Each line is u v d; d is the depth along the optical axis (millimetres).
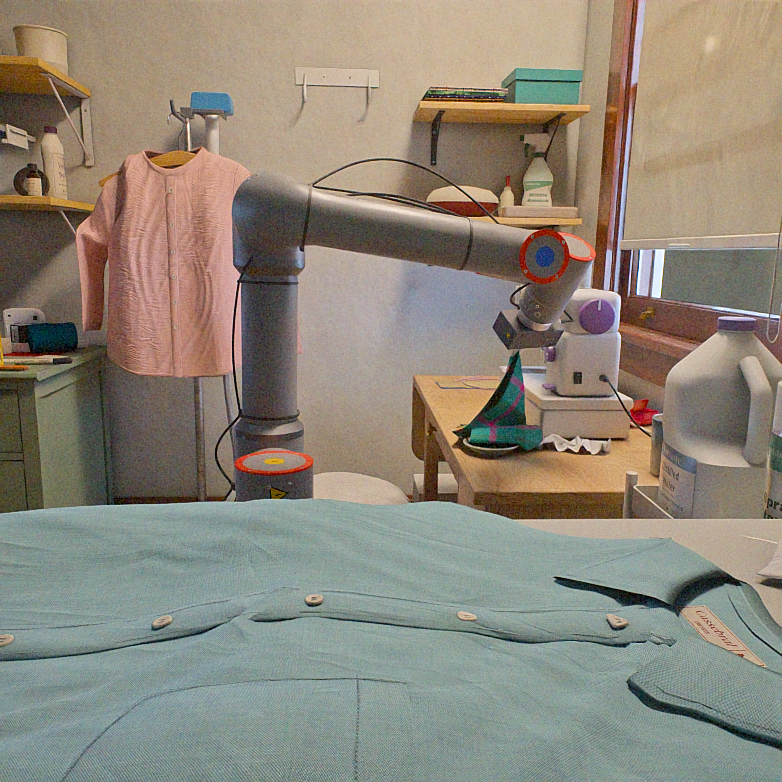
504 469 1196
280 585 410
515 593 442
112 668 355
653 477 1167
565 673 357
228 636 361
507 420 1375
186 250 1963
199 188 1936
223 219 1957
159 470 2428
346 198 988
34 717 308
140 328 1972
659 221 1726
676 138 1646
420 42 2216
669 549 507
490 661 356
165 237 1945
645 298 1863
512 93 2107
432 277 2358
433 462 2086
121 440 2400
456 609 408
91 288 2025
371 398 2425
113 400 2372
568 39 2242
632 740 314
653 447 1171
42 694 337
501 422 1372
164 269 1961
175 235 1947
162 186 1921
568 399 1368
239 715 283
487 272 1061
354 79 2221
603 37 2088
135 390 2370
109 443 2356
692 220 1563
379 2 2188
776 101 1270
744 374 880
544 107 2066
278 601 391
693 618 427
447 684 331
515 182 2316
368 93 2175
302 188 972
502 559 486
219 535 478
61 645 380
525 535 538
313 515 497
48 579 451
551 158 2308
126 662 359
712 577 482
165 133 2222
